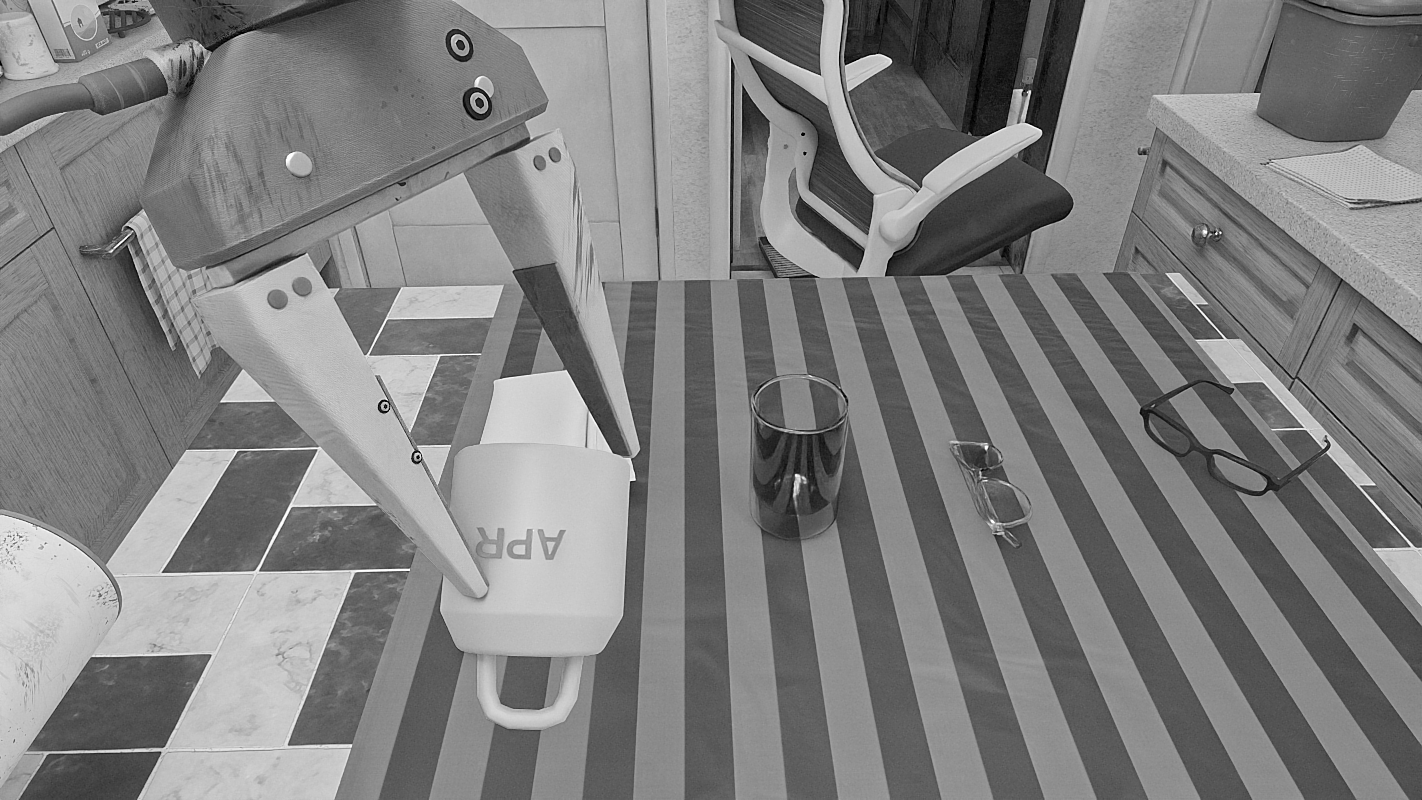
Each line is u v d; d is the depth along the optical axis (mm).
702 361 991
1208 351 997
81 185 1563
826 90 1519
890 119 3947
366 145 213
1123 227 2673
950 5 3873
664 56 2333
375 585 734
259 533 784
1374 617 695
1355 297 1004
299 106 201
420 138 224
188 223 196
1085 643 679
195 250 200
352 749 614
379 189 217
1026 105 4075
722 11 1801
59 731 629
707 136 2480
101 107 187
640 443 877
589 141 2494
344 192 209
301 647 685
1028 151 2672
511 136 262
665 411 918
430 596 723
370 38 214
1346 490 813
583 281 274
